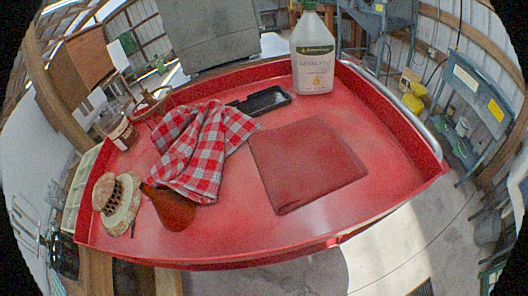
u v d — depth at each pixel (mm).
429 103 1246
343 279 656
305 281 699
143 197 281
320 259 766
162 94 2629
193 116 362
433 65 1009
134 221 246
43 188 265
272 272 766
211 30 495
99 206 204
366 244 750
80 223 204
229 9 448
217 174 269
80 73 341
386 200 202
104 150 377
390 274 579
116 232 221
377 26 1198
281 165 263
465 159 631
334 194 229
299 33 285
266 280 738
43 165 297
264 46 715
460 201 624
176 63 3993
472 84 396
